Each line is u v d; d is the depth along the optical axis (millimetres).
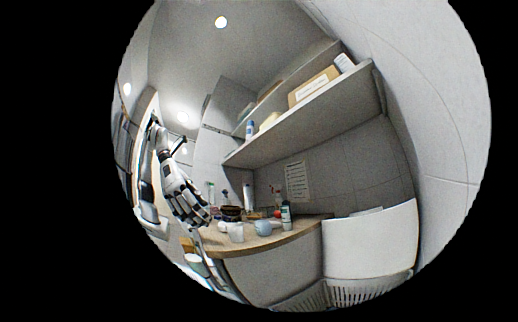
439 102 72
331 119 515
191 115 1840
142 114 624
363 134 590
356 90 376
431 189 124
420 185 217
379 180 451
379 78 295
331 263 233
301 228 358
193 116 1883
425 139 147
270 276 124
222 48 1047
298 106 421
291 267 190
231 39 994
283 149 740
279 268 167
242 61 1289
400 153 424
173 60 814
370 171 499
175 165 205
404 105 216
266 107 887
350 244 265
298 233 314
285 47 1257
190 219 142
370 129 571
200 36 787
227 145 1081
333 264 225
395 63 152
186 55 884
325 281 152
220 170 899
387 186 412
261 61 1360
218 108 1159
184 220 129
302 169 778
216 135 1023
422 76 90
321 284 138
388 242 178
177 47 710
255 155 775
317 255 288
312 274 194
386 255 137
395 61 148
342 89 365
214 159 900
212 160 879
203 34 786
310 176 720
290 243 267
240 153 712
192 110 1738
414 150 243
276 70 1527
